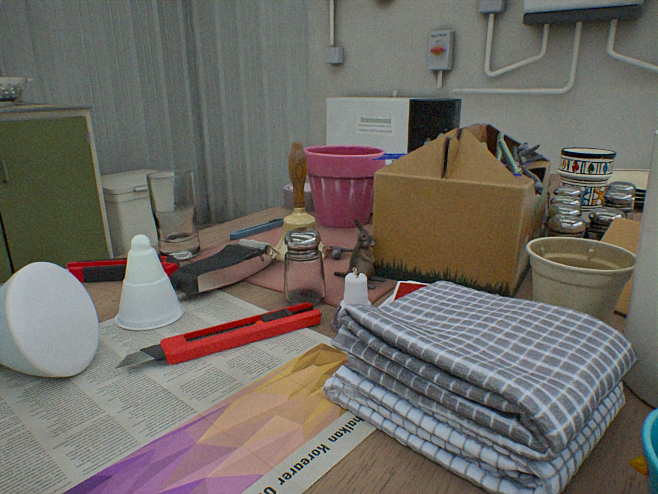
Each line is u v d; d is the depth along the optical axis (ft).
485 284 1.781
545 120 6.981
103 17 8.890
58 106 6.496
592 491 0.960
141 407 1.216
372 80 8.345
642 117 6.320
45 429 1.142
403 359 1.041
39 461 1.045
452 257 1.817
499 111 7.304
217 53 10.271
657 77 6.119
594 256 1.570
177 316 1.676
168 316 1.634
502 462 0.915
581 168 2.635
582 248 1.589
